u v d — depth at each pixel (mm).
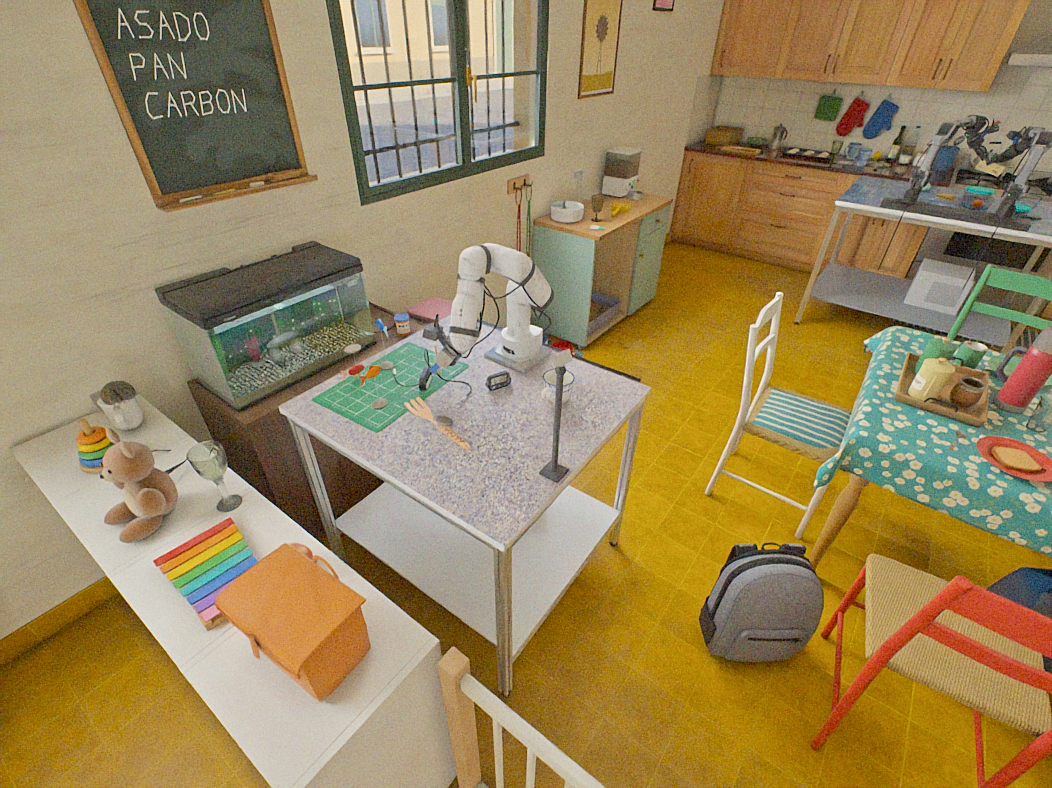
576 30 2956
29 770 1521
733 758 1574
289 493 1972
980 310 2557
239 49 1657
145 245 1656
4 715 1639
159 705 1670
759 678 1769
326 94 1943
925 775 1546
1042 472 1502
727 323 3876
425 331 1597
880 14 3798
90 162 1474
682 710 1682
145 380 1803
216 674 1023
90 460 1453
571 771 911
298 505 2031
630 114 3782
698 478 2545
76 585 1870
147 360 1785
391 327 2245
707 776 1535
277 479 1902
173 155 1619
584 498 2119
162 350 1811
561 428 1554
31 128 1355
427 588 1772
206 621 1087
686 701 1705
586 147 3478
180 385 1905
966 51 3630
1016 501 1445
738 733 1630
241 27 1639
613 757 1571
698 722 1654
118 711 1653
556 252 3269
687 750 1590
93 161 1479
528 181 3086
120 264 1621
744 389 2077
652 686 1742
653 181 4513
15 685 1712
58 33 1332
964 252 4302
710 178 4779
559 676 1763
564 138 3243
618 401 1670
